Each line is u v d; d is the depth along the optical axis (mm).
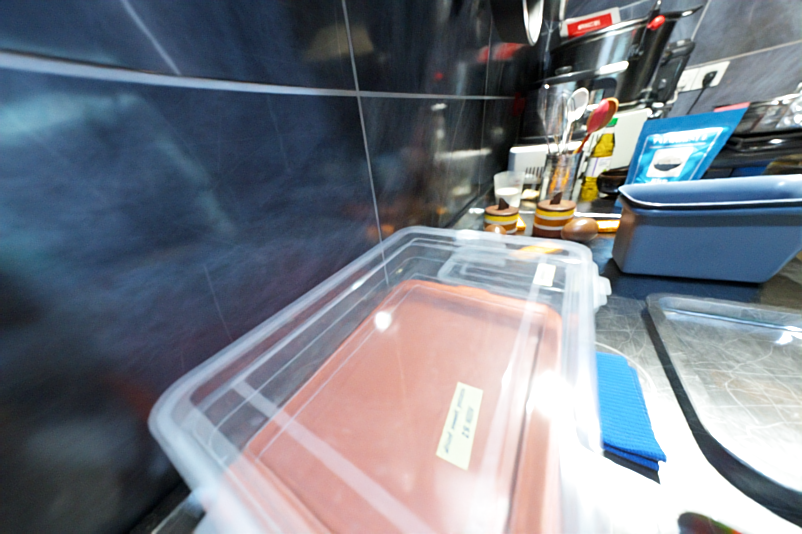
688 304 383
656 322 350
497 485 183
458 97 571
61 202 142
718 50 1319
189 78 176
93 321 158
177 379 200
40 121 134
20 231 134
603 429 252
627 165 1137
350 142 310
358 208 344
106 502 182
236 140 204
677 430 260
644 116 1044
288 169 246
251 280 234
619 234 507
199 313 203
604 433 249
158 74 164
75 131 142
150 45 160
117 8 149
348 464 203
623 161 1121
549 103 888
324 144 277
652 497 221
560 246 579
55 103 137
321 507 184
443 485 185
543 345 282
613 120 851
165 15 163
